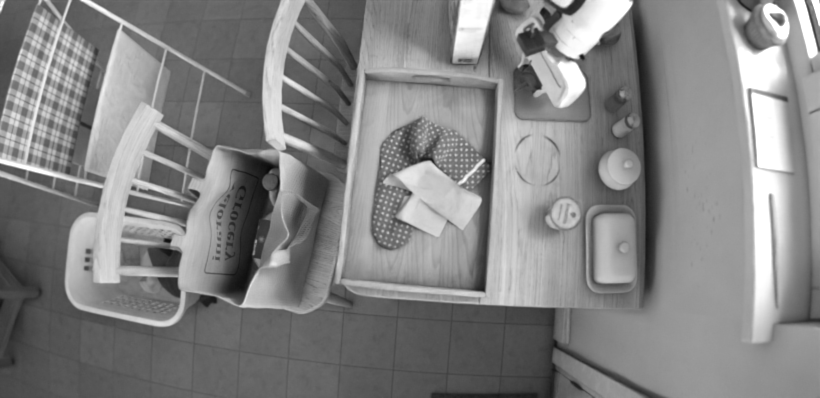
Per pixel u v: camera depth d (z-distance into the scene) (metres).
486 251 0.915
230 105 1.788
